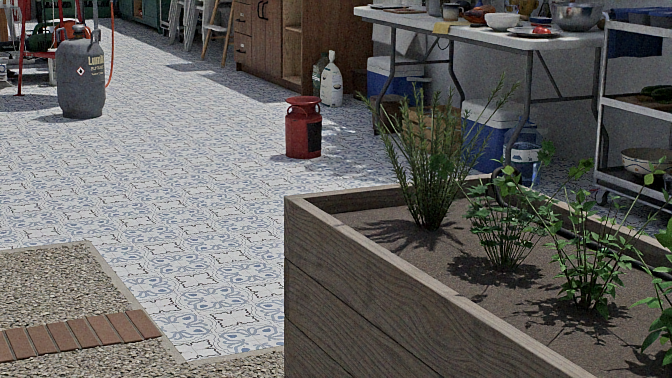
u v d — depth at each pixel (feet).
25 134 20.327
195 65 29.588
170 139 20.058
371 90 23.347
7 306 11.614
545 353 5.468
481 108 17.626
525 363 5.554
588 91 18.210
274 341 10.731
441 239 7.820
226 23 32.968
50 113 22.429
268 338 10.804
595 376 5.524
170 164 18.100
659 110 14.760
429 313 6.441
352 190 8.608
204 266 12.957
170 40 33.869
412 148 8.189
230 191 16.420
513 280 7.024
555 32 16.061
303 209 8.076
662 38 15.885
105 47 33.147
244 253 13.466
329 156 18.848
